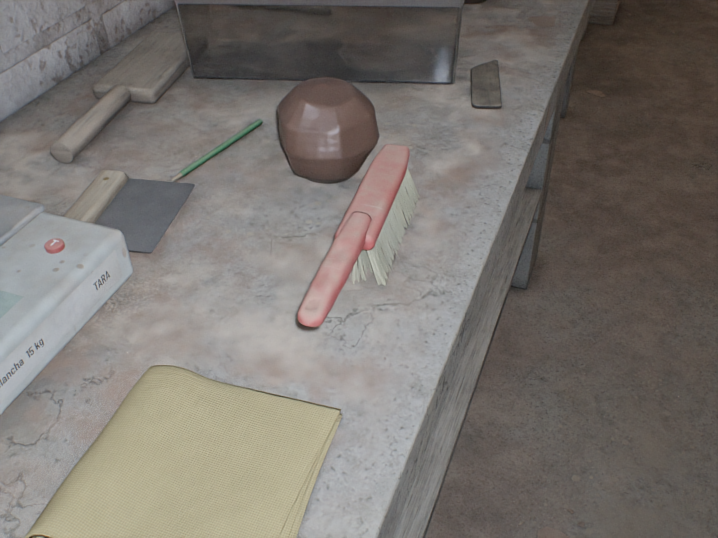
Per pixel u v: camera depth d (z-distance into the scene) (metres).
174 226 0.762
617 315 1.756
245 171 0.838
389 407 0.572
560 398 1.569
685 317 1.744
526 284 1.823
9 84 0.953
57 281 0.598
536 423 1.521
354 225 0.638
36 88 0.997
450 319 0.645
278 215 0.771
